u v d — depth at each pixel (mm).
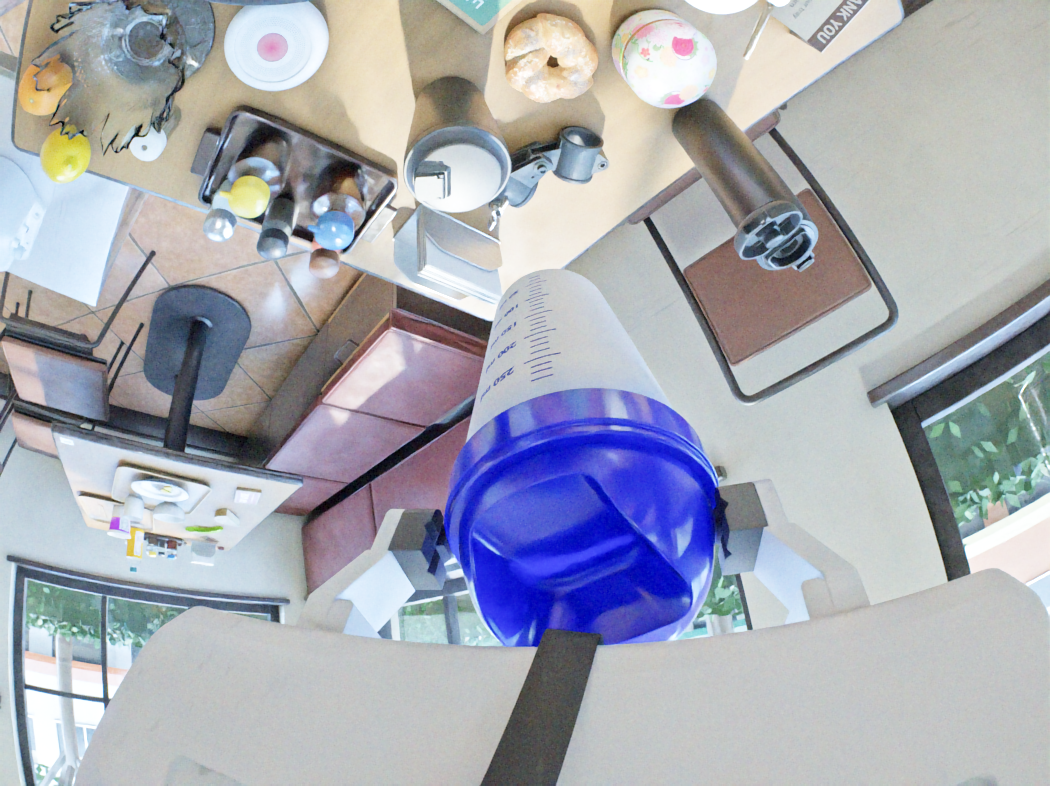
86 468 1006
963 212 619
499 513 107
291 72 330
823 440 797
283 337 1800
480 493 111
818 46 301
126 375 1802
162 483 1085
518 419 114
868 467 714
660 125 463
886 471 685
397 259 546
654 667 67
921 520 609
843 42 351
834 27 281
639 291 1242
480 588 105
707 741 53
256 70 318
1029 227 499
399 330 1172
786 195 343
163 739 61
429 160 331
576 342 147
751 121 458
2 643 1047
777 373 905
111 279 1307
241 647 82
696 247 1130
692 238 1145
